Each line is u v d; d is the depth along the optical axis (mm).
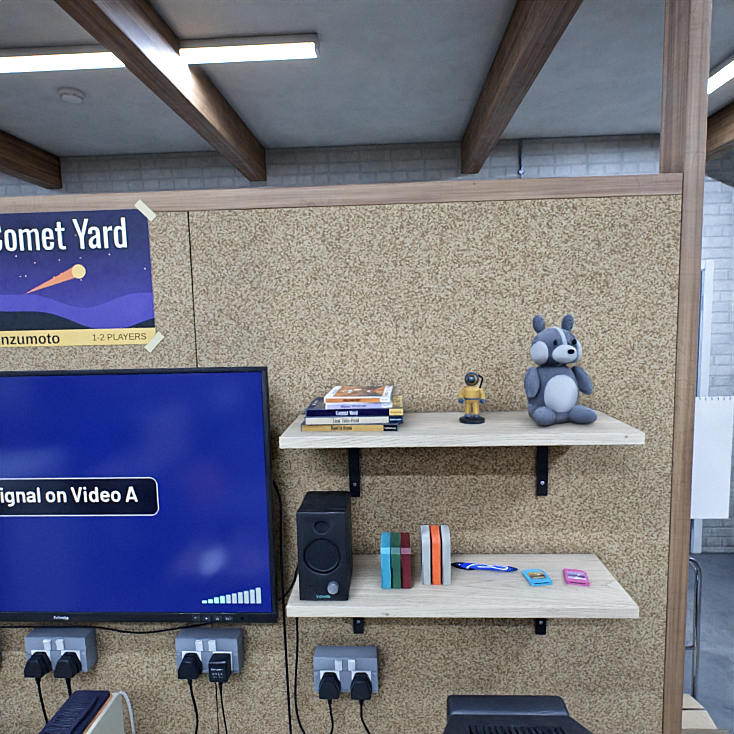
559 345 948
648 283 1071
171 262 1111
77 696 1045
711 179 3448
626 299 1076
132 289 1119
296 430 974
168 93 2145
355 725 1204
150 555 1083
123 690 1222
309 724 1209
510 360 1100
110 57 2153
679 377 1088
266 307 1112
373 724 1202
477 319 1094
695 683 1986
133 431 1056
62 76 2428
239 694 1209
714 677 2467
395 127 3199
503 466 1125
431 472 1133
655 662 1156
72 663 1151
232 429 1046
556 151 3474
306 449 1141
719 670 2513
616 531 1129
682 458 1106
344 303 1103
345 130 3231
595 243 1067
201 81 2371
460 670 1178
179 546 1078
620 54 2344
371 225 1084
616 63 2429
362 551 1159
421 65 2403
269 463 1049
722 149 3099
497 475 1127
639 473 1113
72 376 1050
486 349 1100
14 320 1138
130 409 1052
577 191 1058
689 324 1076
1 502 1085
